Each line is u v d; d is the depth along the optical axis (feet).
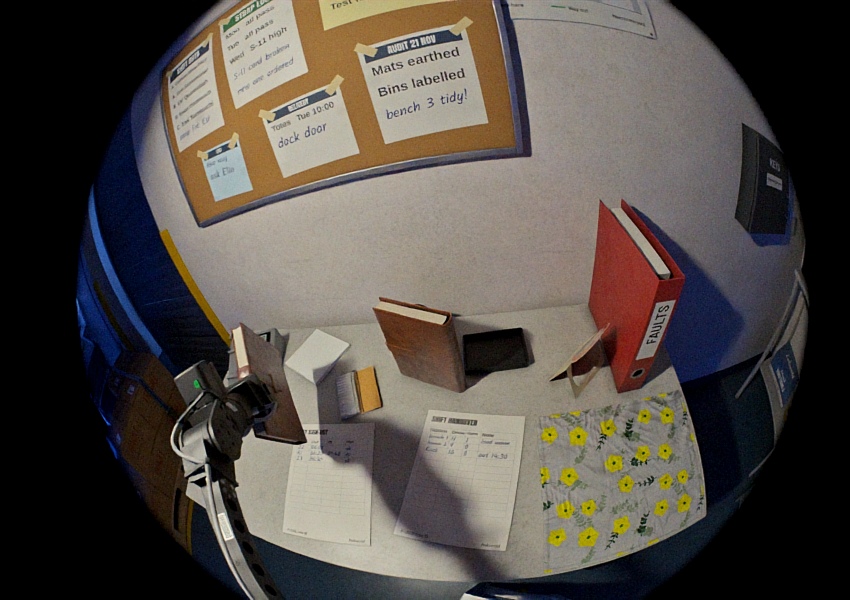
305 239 2.573
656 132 1.752
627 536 1.193
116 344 4.821
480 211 2.347
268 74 1.592
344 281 2.850
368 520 1.629
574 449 1.793
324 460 2.009
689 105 1.513
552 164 2.059
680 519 1.096
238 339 1.708
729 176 1.788
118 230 3.767
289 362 2.787
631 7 1.078
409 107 1.823
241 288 2.990
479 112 1.825
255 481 1.866
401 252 2.621
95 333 5.122
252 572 0.453
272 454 2.069
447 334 1.915
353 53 1.562
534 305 2.912
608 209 1.946
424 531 1.543
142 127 1.612
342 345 2.855
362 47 1.534
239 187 2.185
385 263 2.700
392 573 1.318
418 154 2.041
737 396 3.344
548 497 1.586
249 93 1.669
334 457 2.024
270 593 0.446
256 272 2.835
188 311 5.046
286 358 2.882
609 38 1.354
